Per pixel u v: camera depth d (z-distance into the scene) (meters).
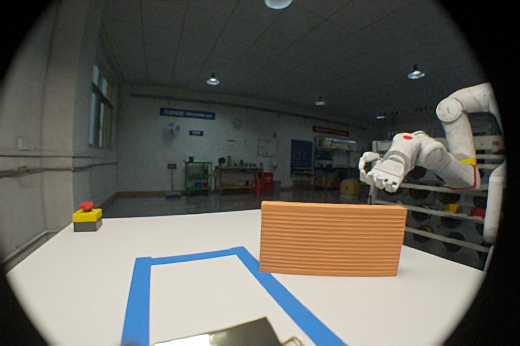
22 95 1.173
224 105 5.992
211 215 0.776
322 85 4.960
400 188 2.397
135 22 2.506
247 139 6.372
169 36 2.950
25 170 1.119
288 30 2.793
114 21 2.415
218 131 5.971
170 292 0.296
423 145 0.488
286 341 0.186
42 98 1.457
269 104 6.622
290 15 2.441
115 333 0.199
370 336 0.203
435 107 5.523
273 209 0.362
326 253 0.350
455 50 2.507
